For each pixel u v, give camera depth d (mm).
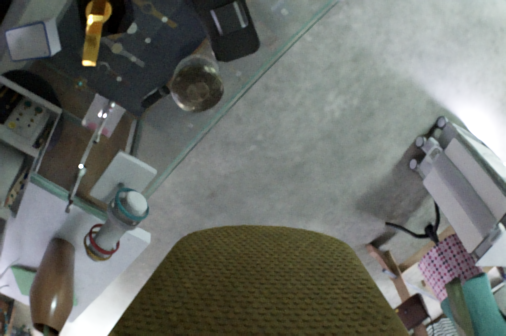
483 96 1898
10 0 1136
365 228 2504
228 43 565
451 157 1704
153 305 113
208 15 526
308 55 1607
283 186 2107
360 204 2324
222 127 1791
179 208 2093
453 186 1638
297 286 134
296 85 1701
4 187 408
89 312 2744
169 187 1981
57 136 649
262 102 1735
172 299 118
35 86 569
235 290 131
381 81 1747
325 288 133
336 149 1992
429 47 1643
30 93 545
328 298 124
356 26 1535
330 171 2091
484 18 1539
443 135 1900
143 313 107
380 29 1556
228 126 1793
